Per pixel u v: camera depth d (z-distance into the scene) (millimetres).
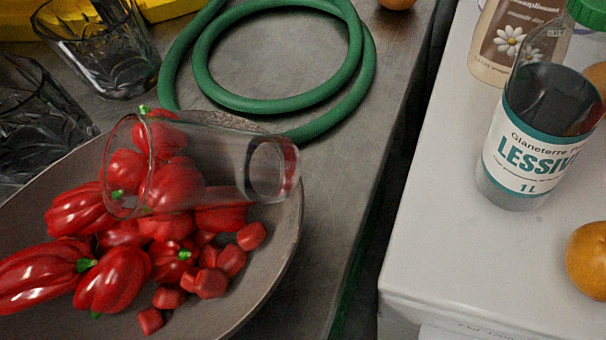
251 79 524
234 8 574
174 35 561
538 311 391
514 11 460
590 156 499
